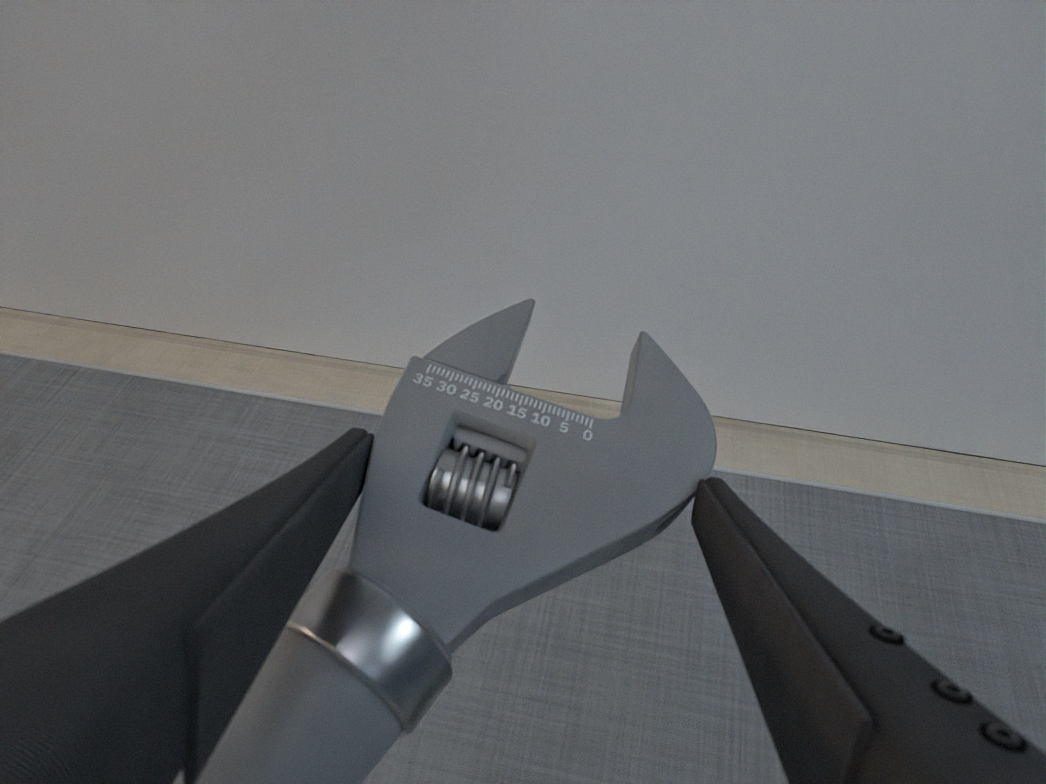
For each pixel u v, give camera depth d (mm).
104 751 54
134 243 496
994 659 376
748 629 97
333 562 415
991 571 411
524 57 358
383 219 440
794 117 351
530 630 387
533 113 376
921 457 470
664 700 362
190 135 428
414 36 362
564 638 384
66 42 404
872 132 348
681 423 141
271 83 395
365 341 514
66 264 524
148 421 488
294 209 449
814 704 75
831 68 333
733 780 336
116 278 523
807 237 391
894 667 74
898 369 437
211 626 68
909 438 472
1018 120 331
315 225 454
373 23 362
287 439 478
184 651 65
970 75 323
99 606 65
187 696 67
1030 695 363
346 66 380
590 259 429
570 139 382
